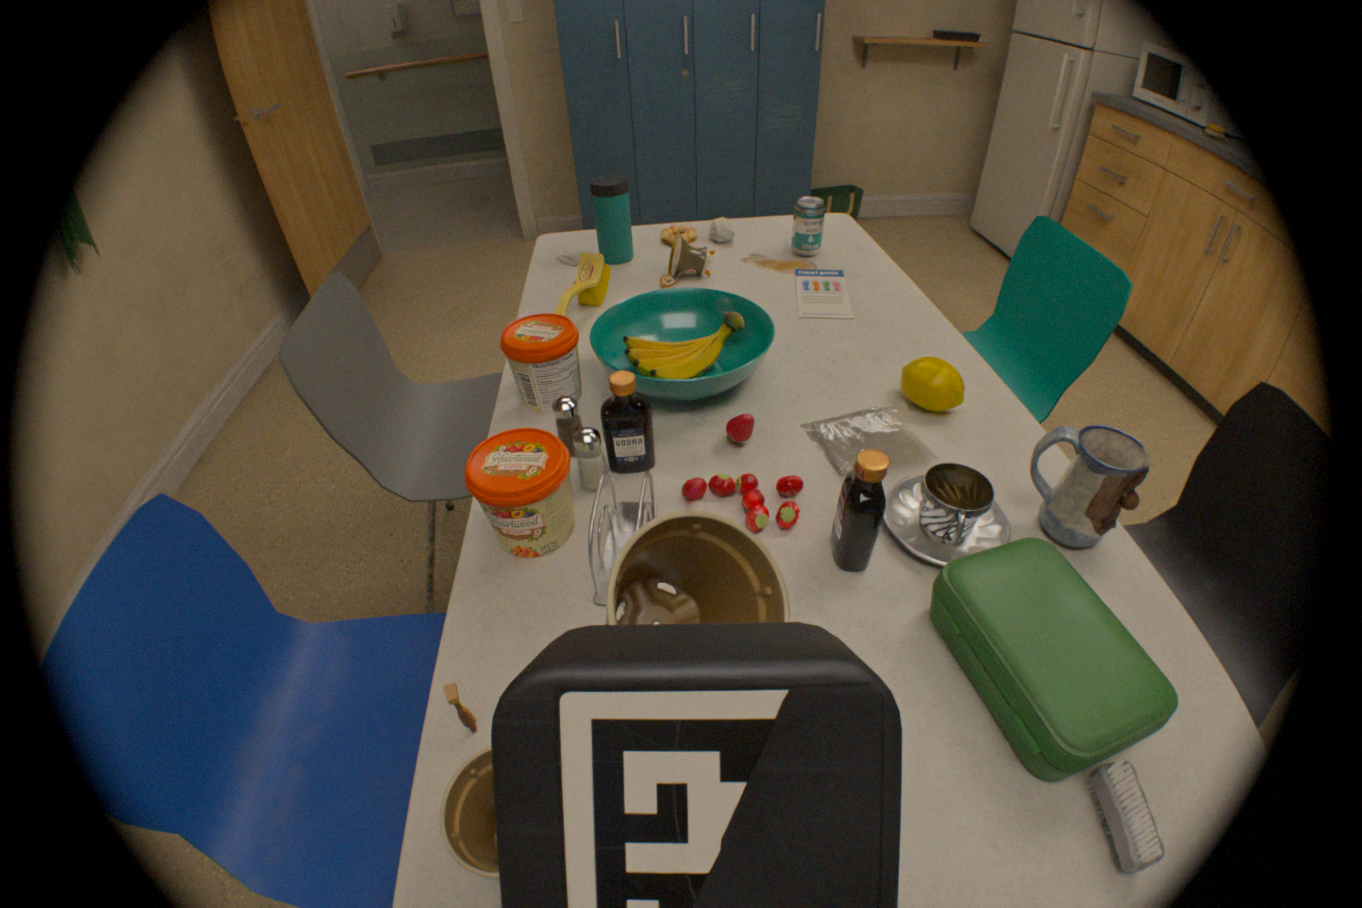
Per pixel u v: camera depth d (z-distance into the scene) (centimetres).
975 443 76.8
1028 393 129.1
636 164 276.2
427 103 415.7
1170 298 198.2
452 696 46.8
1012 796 44.2
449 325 265.3
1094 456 60.4
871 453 55.5
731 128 268.2
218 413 214.6
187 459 195.6
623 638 8.4
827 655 7.2
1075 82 218.4
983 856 41.1
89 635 56.0
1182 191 182.9
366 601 151.6
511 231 354.0
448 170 450.5
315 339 106.3
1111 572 59.9
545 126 298.9
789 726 7.0
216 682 73.1
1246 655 77.5
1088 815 42.2
